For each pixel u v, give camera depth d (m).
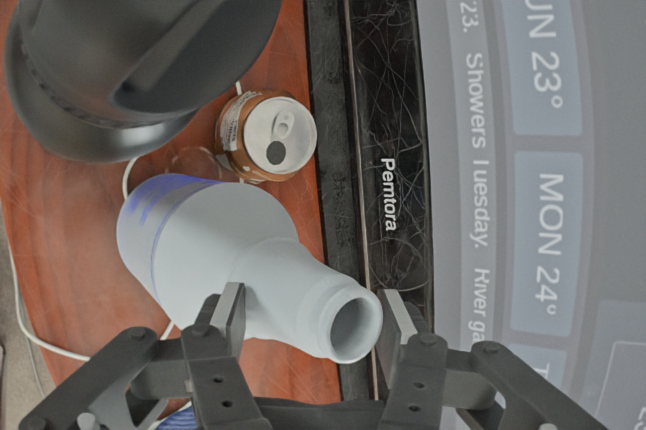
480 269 0.339
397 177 0.359
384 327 0.147
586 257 0.286
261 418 0.075
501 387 0.103
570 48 0.259
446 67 0.318
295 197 0.377
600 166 0.267
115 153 0.099
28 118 0.081
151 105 0.063
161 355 0.106
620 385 0.281
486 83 0.303
